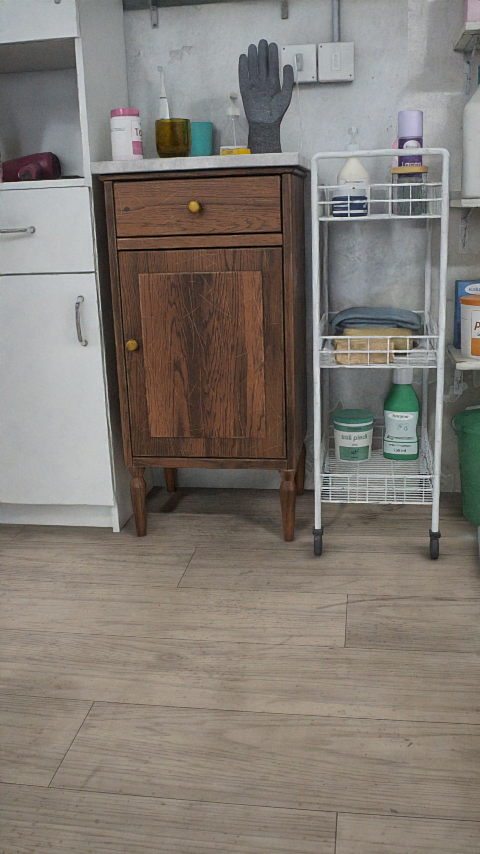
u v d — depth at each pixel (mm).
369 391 2059
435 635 1406
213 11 1865
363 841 949
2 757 1120
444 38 1807
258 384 1718
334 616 1486
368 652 1361
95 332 1766
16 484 1899
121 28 1881
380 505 2025
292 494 1789
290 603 1541
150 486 2190
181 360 1730
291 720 1186
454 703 1211
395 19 1811
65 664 1355
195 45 1892
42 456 1868
